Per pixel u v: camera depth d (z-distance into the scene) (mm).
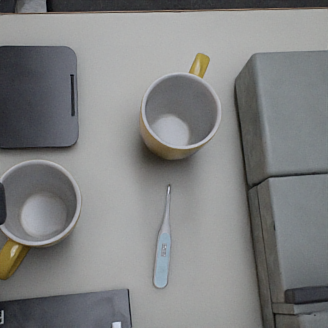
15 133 703
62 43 753
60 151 721
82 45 756
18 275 682
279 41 799
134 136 739
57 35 754
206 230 726
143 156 735
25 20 752
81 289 688
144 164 733
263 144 665
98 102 742
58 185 674
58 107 718
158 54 769
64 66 731
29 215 691
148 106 693
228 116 764
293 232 643
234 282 717
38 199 697
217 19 793
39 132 708
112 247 704
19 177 635
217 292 711
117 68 756
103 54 757
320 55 696
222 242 725
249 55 788
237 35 792
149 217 719
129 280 699
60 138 710
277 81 681
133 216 716
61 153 721
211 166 745
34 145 703
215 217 731
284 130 668
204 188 737
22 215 690
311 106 680
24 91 716
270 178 654
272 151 660
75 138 712
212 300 708
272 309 668
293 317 603
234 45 788
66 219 695
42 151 718
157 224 719
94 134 732
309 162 664
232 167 749
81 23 763
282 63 687
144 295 697
